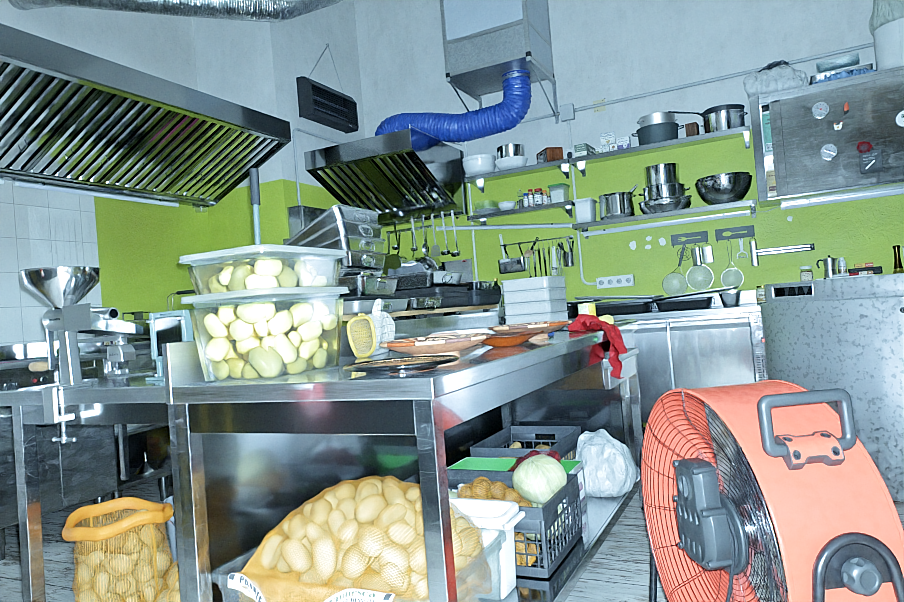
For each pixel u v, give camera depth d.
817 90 3.978
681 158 4.700
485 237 5.379
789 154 4.052
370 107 5.850
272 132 4.569
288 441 1.947
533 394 3.247
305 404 1.356
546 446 3.059
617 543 2.602
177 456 1.601
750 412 1.340
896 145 3.815
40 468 3.185
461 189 5.348
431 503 1.226
